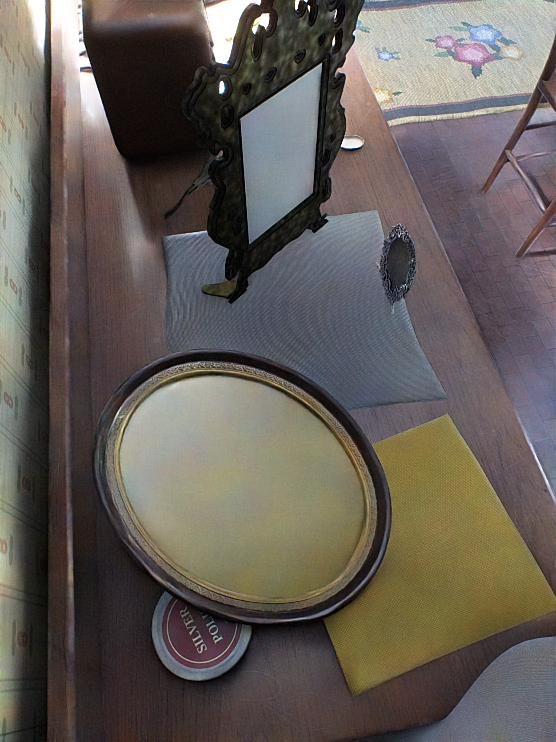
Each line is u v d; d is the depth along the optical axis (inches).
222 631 18.73
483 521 22.04
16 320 21.76
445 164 84.33
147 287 27.72
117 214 30.13
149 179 31.45
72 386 21.83
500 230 77.82
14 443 19.51
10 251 22.42
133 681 19.35
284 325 26.60
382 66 95.76
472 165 84.23
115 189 31.05
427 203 80.34
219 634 18.69
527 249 73.95
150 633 20.09
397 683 19.33
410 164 84.31
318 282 27.87
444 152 85.63
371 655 19.72
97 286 27.74
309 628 20.18
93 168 31.87
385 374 25.29
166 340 26.19
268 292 27.56
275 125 21.19
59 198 26.36
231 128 19.10
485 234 77.45
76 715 16.34
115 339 26.22
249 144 20.69
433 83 93.50
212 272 28.15
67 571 18.14
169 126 29.92
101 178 31.48
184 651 18.44
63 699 16.38
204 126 18.10
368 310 27.02
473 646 19.90
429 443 23.55
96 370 25.40
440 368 25.49
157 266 28.37
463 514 22.17
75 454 20.67
